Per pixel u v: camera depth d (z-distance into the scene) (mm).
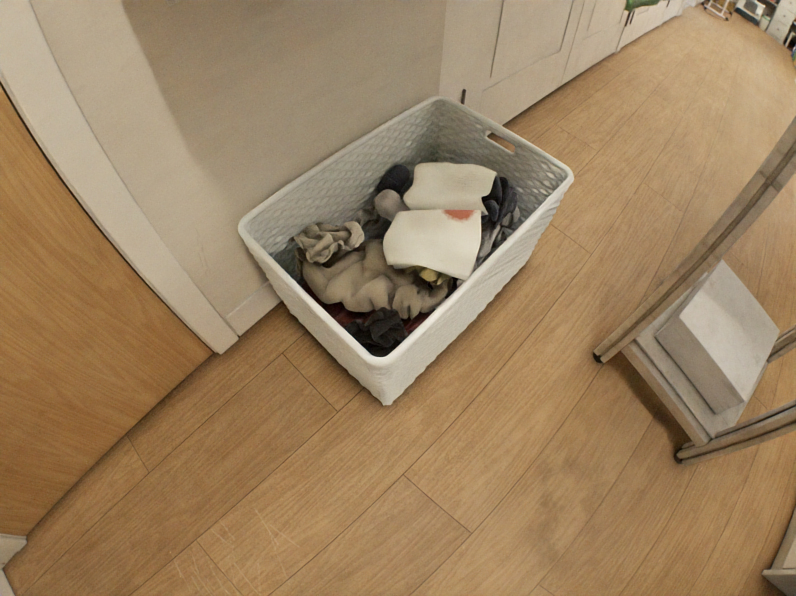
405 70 759
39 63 247
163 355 731
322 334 718
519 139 788
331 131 728
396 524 707
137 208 484
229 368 861
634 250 1061
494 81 1072
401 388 795
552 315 950
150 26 340
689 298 747
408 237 718
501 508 724
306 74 588
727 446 591
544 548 676
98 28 288
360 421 815
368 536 692
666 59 1829
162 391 790
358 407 831
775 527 618
